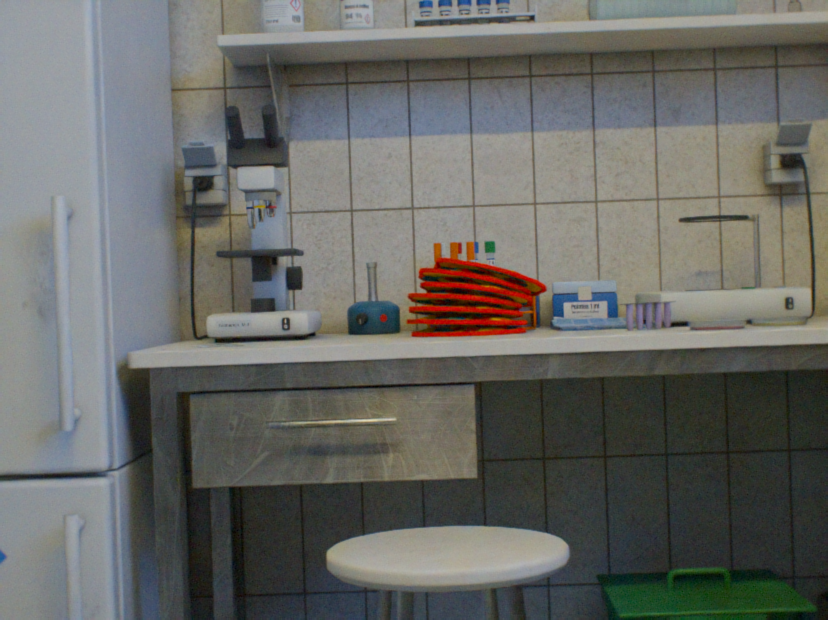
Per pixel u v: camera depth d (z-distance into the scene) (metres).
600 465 2.769
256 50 2.592
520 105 2.764
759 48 2.755
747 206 2.759
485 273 2.405
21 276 2.101
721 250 2.761
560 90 2.763
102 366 2.105
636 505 2.769
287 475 2.202
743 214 2.759
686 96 2.759
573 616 2.773
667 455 2.767
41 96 2.097
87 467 2.104
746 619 2.306
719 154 2.759
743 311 2.409
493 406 2.771
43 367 2.102
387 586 1.832
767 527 2.765
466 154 2.767
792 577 2.765
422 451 2.198
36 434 2.104
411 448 2.198
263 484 2.203
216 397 2.203
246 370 2.188
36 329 2.101
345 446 2.199
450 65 2.766
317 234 2.774
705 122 2.758
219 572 2.710
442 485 2.775
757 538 2.765
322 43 2.544
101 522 2.103
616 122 2.761
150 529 2.395
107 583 2.105
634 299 2.765
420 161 2.769
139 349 2.359
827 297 2.758
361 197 2.772
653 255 2.763
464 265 2.367
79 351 2.101
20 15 2.097
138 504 2.307
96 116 2.111
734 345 2.140
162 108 2.644
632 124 2.761
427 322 2.344
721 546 2.767
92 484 2.104
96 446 2.102
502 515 2.773
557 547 1.932
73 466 2.103
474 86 2.765
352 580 1.868
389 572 1.827
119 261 2.231
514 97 2.764
